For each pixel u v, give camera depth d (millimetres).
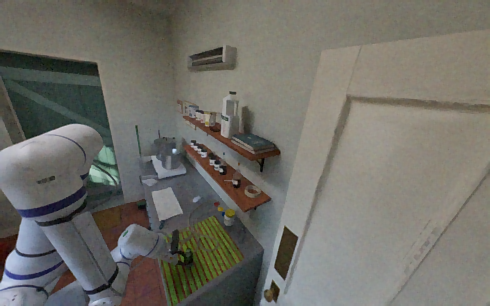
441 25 388
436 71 305
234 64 1084
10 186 355
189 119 1375
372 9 485
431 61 309
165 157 1708
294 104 748
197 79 1621
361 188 437
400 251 393
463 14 362
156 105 2310
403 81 343
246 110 1045
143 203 2428
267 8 800
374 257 434
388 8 457
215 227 1203
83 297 749
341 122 454
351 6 525
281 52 768
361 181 435
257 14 859
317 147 518
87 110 2095
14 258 558
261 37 858
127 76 2008
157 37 2052
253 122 1004
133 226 729
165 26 2062
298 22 679
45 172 380
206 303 877
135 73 2045
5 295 522
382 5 466
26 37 1486
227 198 1433
